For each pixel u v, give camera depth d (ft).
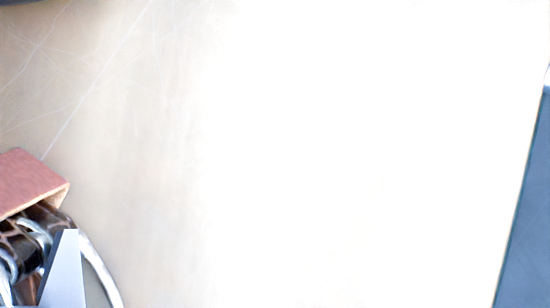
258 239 1.012
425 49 0.947
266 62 0.982
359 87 0.966
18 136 1.052
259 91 0.988
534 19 0.921
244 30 0.982
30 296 1.027
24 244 0.937
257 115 0.992
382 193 0.978
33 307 0.694
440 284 0.979
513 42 0.928
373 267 0.991
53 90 1.035
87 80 1.025
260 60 0.983
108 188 1.039
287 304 1.017
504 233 0.966
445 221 0.968
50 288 0.876
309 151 0.987
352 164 0.980
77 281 0.886
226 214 1.016
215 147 1.007
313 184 0.991
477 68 0.939
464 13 0.934
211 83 0.997
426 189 0.968
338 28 0.962
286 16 0.971
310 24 0.967
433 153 0.961
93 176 1.041
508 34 0.928
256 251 1.015
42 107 1.041
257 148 0.998
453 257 0.972
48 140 1.045
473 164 0.954
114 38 1.012
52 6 1.021
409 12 0.945
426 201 0.969
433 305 0.984
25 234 0.954
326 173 0.987
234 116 0.998
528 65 0.929
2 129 1.055
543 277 3.954
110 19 1.010
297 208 0.999
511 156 0.946
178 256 1.034
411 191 0.971
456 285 0.976
